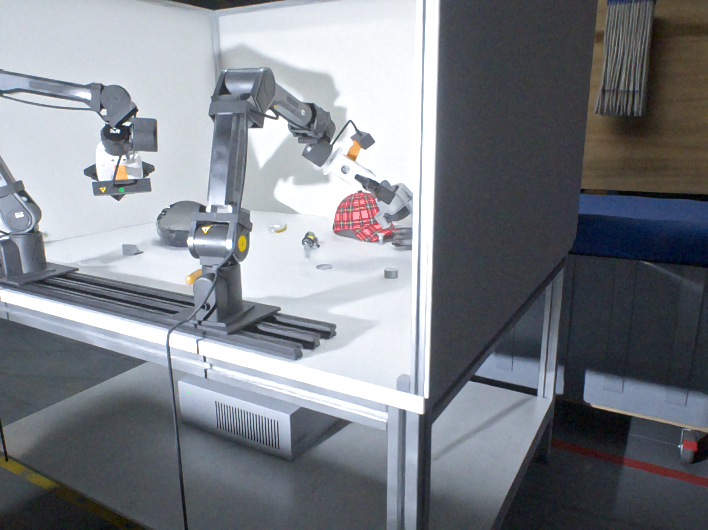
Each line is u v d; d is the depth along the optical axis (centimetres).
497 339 103.8
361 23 183.1
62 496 166.0
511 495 135.0
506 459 142.4
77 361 260.6
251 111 91.3
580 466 178.2
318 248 154.9
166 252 151.8
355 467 139.7
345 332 93.0
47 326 113.8
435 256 66.7
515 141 92.2
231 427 150.2
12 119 153.1
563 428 200.2
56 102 163.2
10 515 158.1
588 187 229.0
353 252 149.8
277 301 109.4
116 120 118.4
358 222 165.2
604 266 173.4
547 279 142.0
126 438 153.5
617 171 222.4
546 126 111.3
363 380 75.7
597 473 174.6
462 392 177.8
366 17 181.7
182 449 148.1
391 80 182.2
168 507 125.7
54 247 159.3
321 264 136.0
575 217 158.5
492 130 80.4
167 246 159.2
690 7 199.0
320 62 193.9
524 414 164.1
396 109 183.6
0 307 123.9
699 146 206.9
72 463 142.4
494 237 88.0
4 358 264.7
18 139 155.1
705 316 163.2
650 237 161.5
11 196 115.0
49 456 145.5
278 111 111.8
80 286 113.6
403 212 133.9
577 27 127.5
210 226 91.0
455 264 73.3
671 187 214.4
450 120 65.7
